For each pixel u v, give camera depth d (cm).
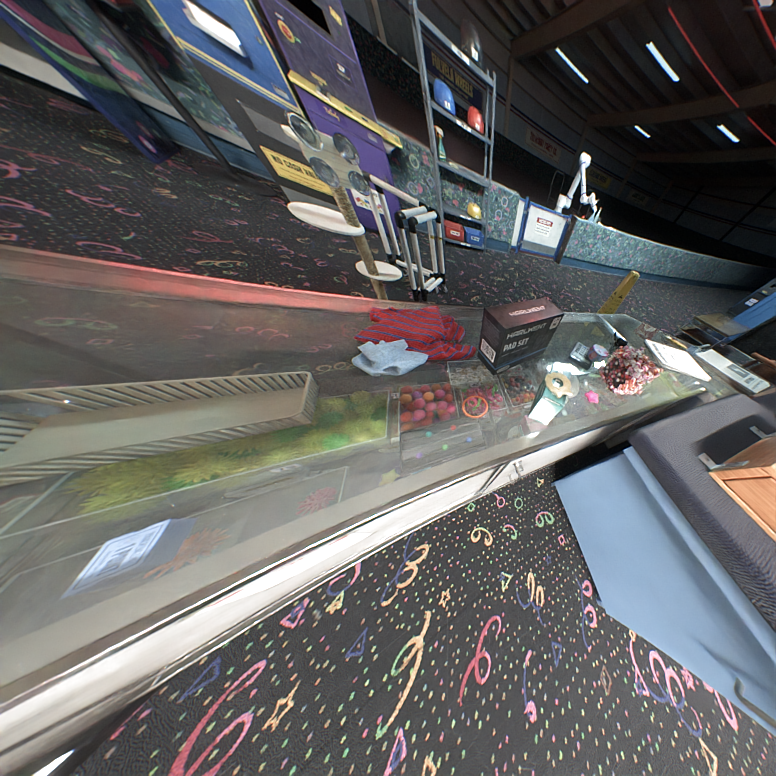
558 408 44.9
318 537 30.1
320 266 202.3
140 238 166.3
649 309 461.3
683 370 96.3
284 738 75.1
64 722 57.9
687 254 635.5
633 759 90.5
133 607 26.8
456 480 37.9
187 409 47.1
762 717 55.0
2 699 24.2
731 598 44.7
